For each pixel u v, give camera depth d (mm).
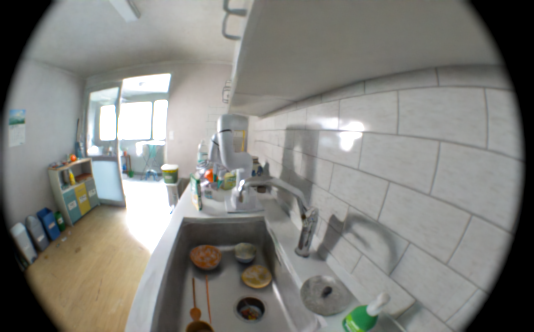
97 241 859
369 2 69
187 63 1613
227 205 758
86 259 554
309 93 506
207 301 363
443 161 120
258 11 124
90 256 622
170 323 196
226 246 684
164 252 368
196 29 960
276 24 160
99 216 1261
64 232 573
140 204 1969
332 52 211
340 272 325
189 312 297
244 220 686
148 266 289
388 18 78
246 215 697
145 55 1206
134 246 1094
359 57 198
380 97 251
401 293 131
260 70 350
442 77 93
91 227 985
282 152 837
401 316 95
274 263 533
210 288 429
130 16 455
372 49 158
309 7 113
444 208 109
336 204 405
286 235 559
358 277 263
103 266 635
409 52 114
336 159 418
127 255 932
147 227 1486
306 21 143
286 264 433
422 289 90
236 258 587
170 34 946
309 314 250
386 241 220
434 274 83
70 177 892
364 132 311
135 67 1372
